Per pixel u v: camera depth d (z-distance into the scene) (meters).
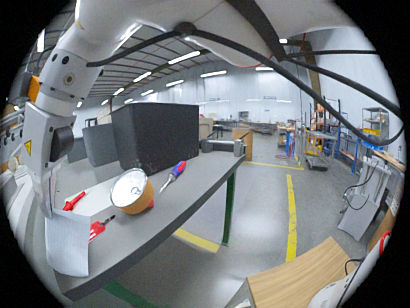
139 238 0.214
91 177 0.495
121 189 0.299
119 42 0.083
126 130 0.457
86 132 0.553
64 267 0.056
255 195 1.828
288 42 4.794
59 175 0.481
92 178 0.485
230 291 0.560
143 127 0.460
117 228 0.229
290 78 0.057
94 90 12.343
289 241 0.907
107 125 0.661
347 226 0.627
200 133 5.617
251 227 1.223
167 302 0.462
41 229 0.103
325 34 1.739
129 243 0.196
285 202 1.540
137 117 0.429
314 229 0.923
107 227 0.224
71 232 0.107
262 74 9.020
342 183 1.570
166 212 0.306
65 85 0.054
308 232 0.921
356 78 1.255
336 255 0.143
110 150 0.711
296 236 0.936
